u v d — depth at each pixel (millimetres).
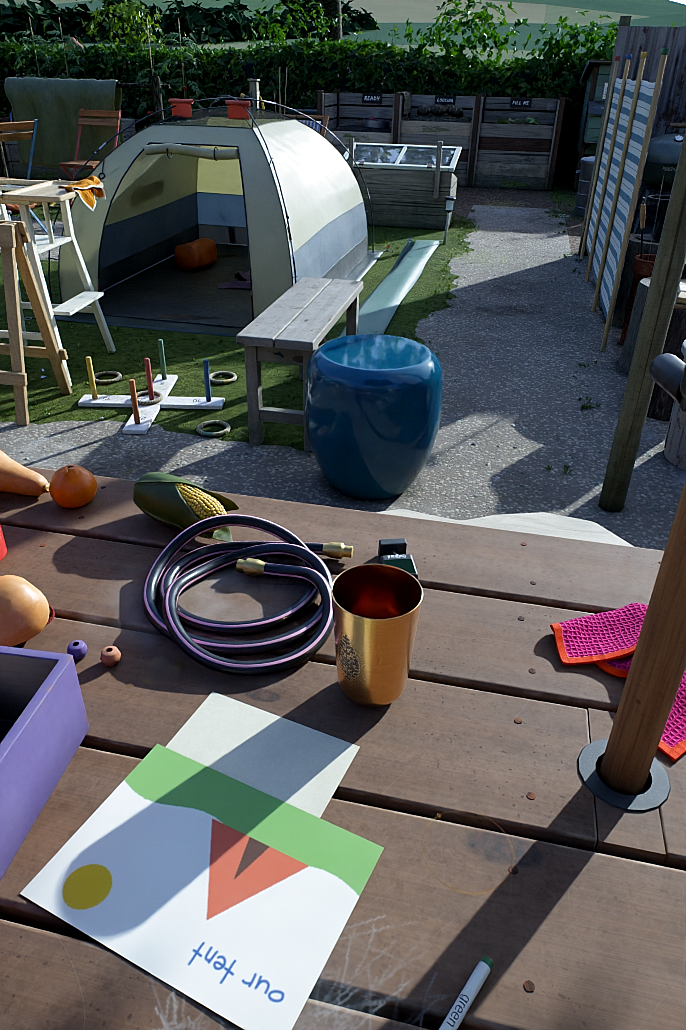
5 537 889
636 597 811
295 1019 444
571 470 2632
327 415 2249
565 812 574
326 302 2888
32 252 3016
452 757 618
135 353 3640
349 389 2172
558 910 507
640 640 534
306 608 770
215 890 513
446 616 776
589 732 647
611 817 571
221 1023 443
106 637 738
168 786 586
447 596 806
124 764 605
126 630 748
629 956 481
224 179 5493
